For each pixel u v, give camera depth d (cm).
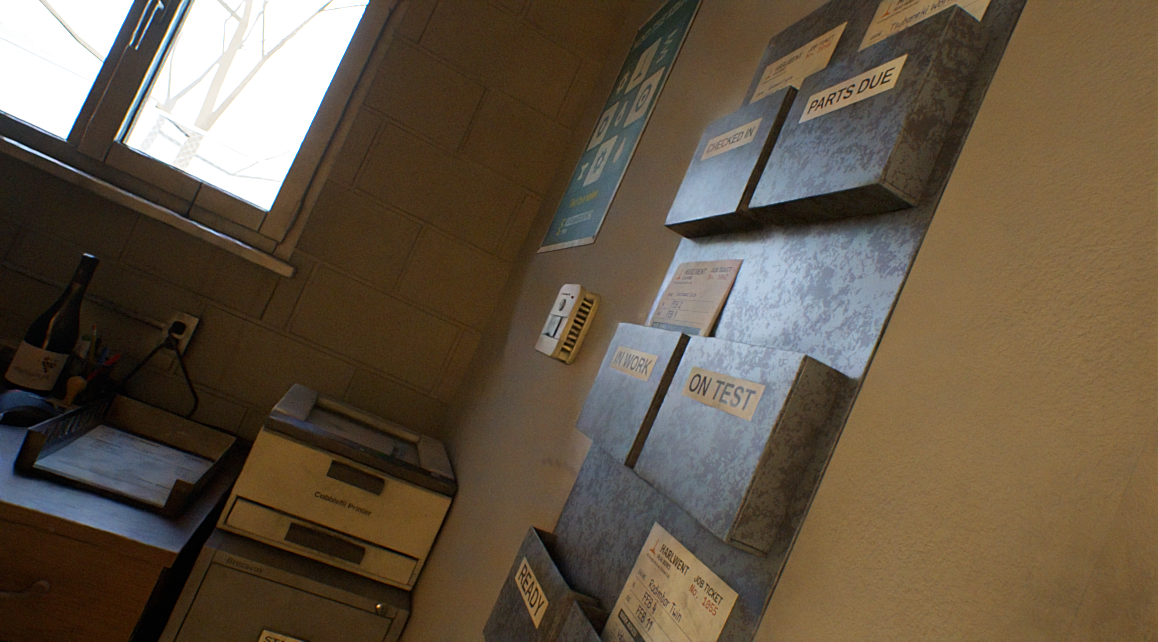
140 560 101.1
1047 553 27.9
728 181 64.9
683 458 50.7
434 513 125.4
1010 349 33.5
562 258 133.0
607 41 185.6
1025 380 32.0
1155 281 28.7
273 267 162.2
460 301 180.3
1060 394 30.2
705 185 69.9
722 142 70.5
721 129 72.5
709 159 72.0
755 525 42.4
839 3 66.9
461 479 132.1
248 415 169.2
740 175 62.9
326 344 172.3
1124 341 28.7
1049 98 38.0
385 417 177.5
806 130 54.8
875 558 35.5
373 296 174.5
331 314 172.1
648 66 133.6
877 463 38.2
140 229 159.8
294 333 170.2
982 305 36.1
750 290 59.2
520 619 66.1
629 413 63.3
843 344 44.7
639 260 90.5
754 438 43.6
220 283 165.0
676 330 68.3
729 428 46.8
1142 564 26.8
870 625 34.1
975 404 34.0
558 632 59.3
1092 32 37.3
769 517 42.6
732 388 48.5
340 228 171.3
